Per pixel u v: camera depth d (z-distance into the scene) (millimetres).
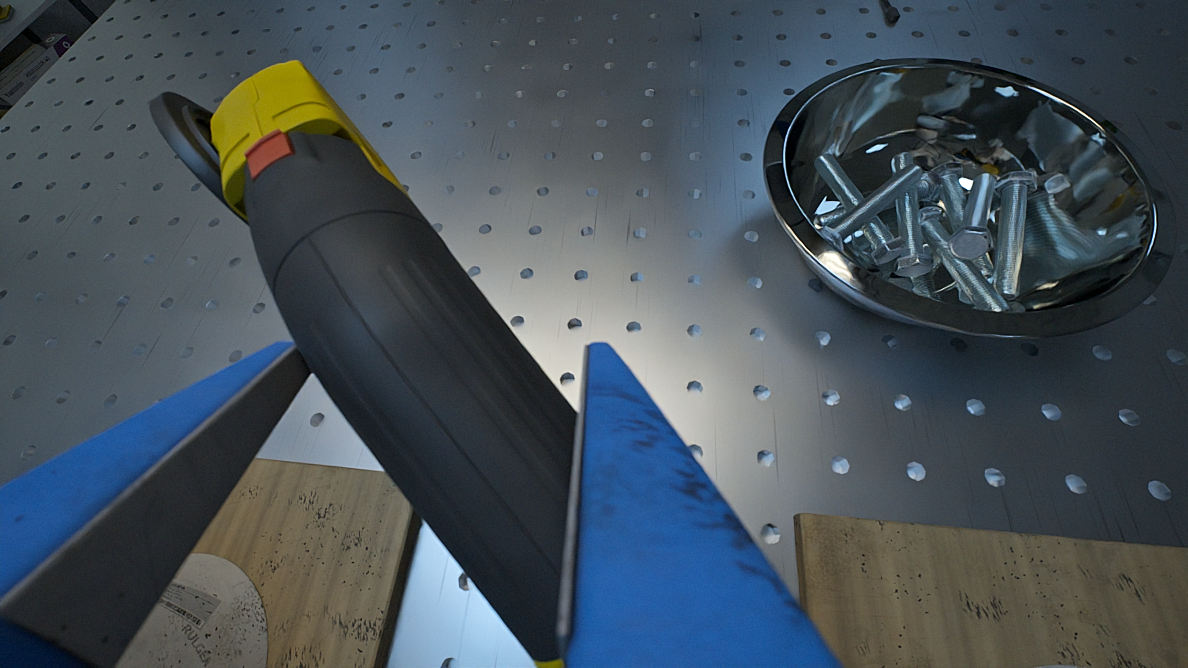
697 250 406
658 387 352
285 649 280
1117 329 340
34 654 52
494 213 447
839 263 296
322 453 352
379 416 81
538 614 79
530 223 437
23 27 1744
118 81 616
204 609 262
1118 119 431
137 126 565
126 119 574
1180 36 475
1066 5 513
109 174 528
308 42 615
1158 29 484
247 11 668
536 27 582
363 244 87
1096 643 246
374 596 289
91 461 67
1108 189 323
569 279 404
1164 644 243
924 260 352
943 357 343
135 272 455
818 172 419
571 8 594
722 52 527
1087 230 330
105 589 59
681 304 383
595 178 455
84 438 376
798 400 338
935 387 333
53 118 591
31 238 491
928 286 370
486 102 524
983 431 317
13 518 58
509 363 89
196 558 300
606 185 450
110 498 62
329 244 86
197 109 150
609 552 52
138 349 416
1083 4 511
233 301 427
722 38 538
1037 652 247
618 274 402
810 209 413
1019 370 333
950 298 363
